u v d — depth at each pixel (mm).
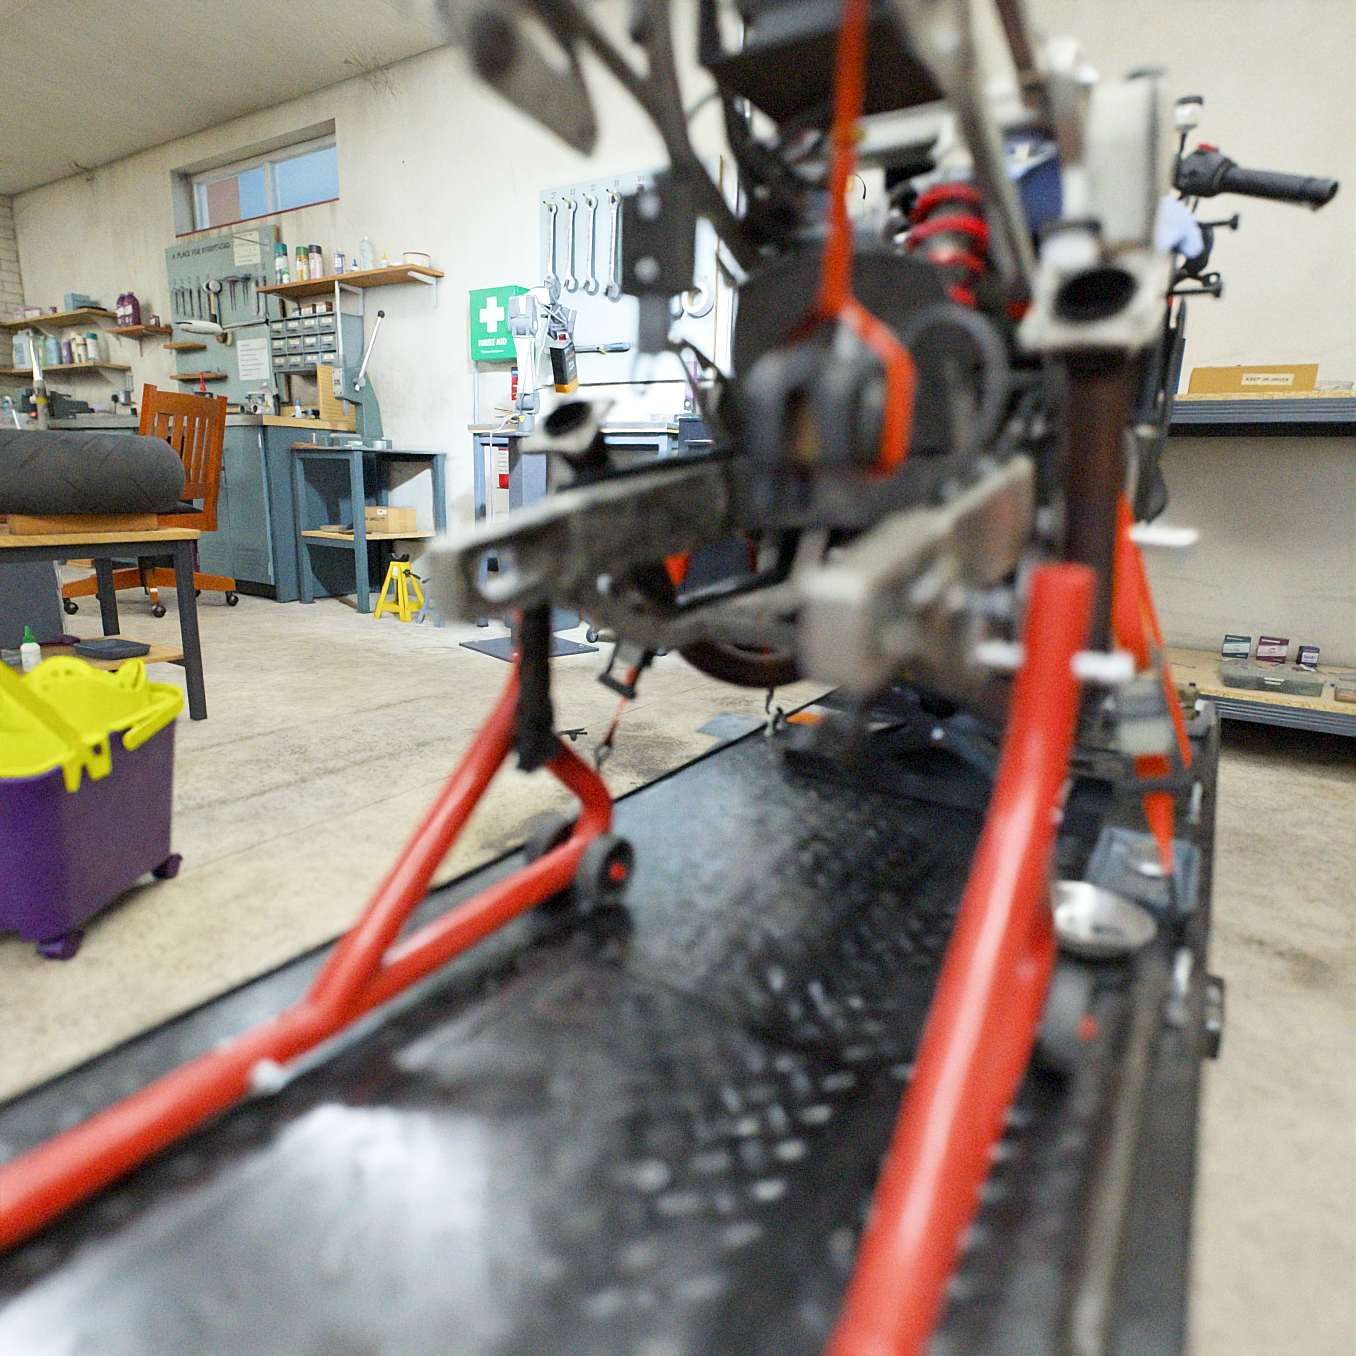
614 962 785
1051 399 705
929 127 835
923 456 786
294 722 2251
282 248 4535
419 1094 612
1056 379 708
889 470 501
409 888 683
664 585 912
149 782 1273
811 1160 563
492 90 538
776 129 718
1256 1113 932
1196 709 1701
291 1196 523
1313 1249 765
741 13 610
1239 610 2570
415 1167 546
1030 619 537
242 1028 677
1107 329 517
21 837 1064
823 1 581
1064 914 886
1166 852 747
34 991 1080
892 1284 413
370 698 2510
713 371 895
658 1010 717
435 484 4261
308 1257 482
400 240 4189
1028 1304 468
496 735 749
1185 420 2046
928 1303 413
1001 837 532
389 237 4226
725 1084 630
